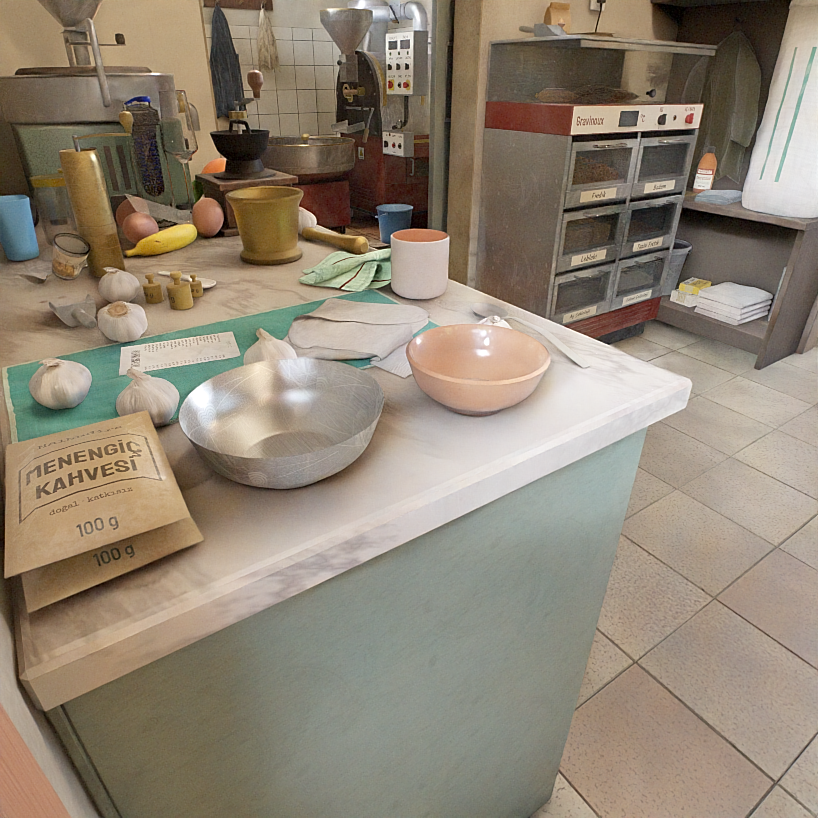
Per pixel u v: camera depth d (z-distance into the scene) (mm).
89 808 356
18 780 223
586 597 678
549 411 520
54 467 374
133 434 416
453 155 2329
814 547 1479
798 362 2463
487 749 704
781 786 971
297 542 373
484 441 477
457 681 581
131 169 1219
